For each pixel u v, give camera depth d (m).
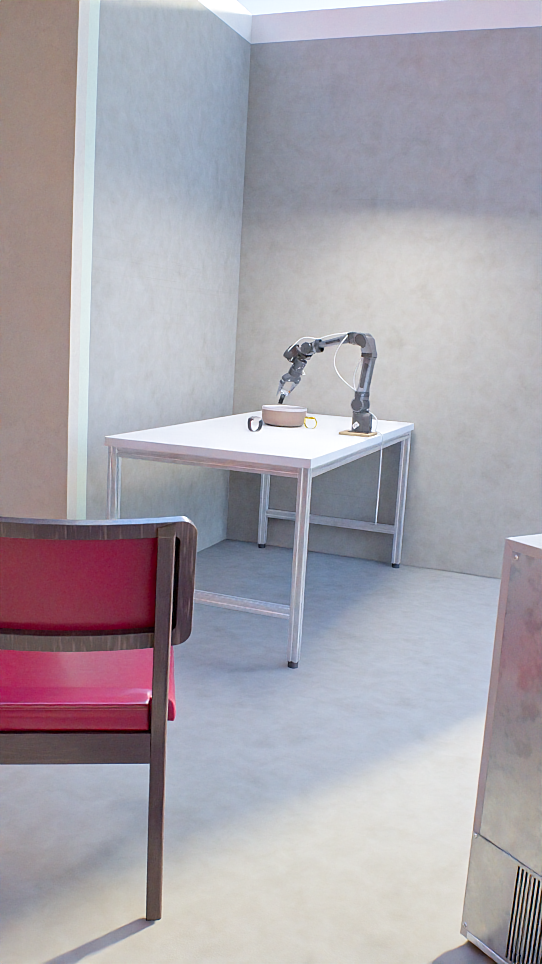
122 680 1.842
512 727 1.640
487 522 4.594
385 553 4.823
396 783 2.423
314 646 3.470
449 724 2.820
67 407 3.517
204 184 4.389
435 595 4.258
